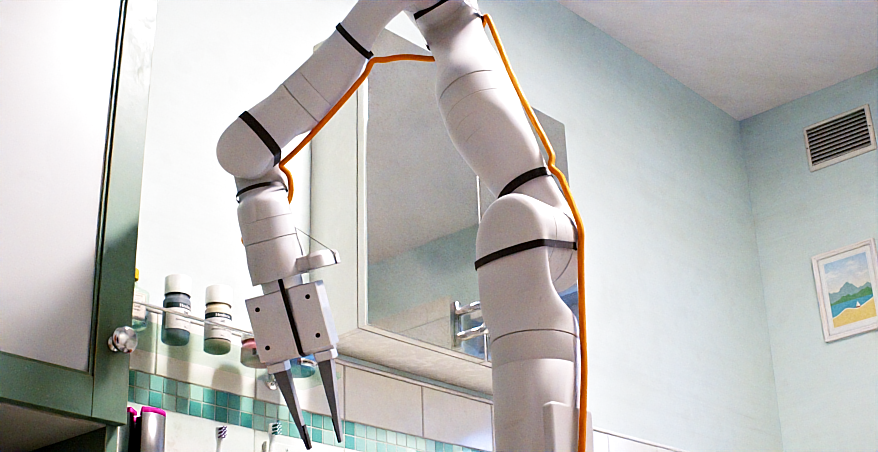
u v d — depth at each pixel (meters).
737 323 3.438
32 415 1.390
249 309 1.561
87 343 1.444
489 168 1.403
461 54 1.464
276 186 1.589
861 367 3.340
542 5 3.141
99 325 1.455
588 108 3.160
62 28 1.550
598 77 3.248
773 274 3.618
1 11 1.482
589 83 3.202
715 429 3.172
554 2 3.193
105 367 1.444
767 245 3.660
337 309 2.149
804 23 3.331
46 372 1.380
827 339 3.419
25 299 1.395
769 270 3.632
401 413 2.293
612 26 3.325
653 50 3.446
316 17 2.456
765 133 3.774
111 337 1.460
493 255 1.287
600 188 3.086
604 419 2.801
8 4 1.493
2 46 1.470
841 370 3.380
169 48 2.131
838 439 3.327
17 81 1.473
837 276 3.455
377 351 2.220
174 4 2.170
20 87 1.474
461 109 1.407
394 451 2.248
